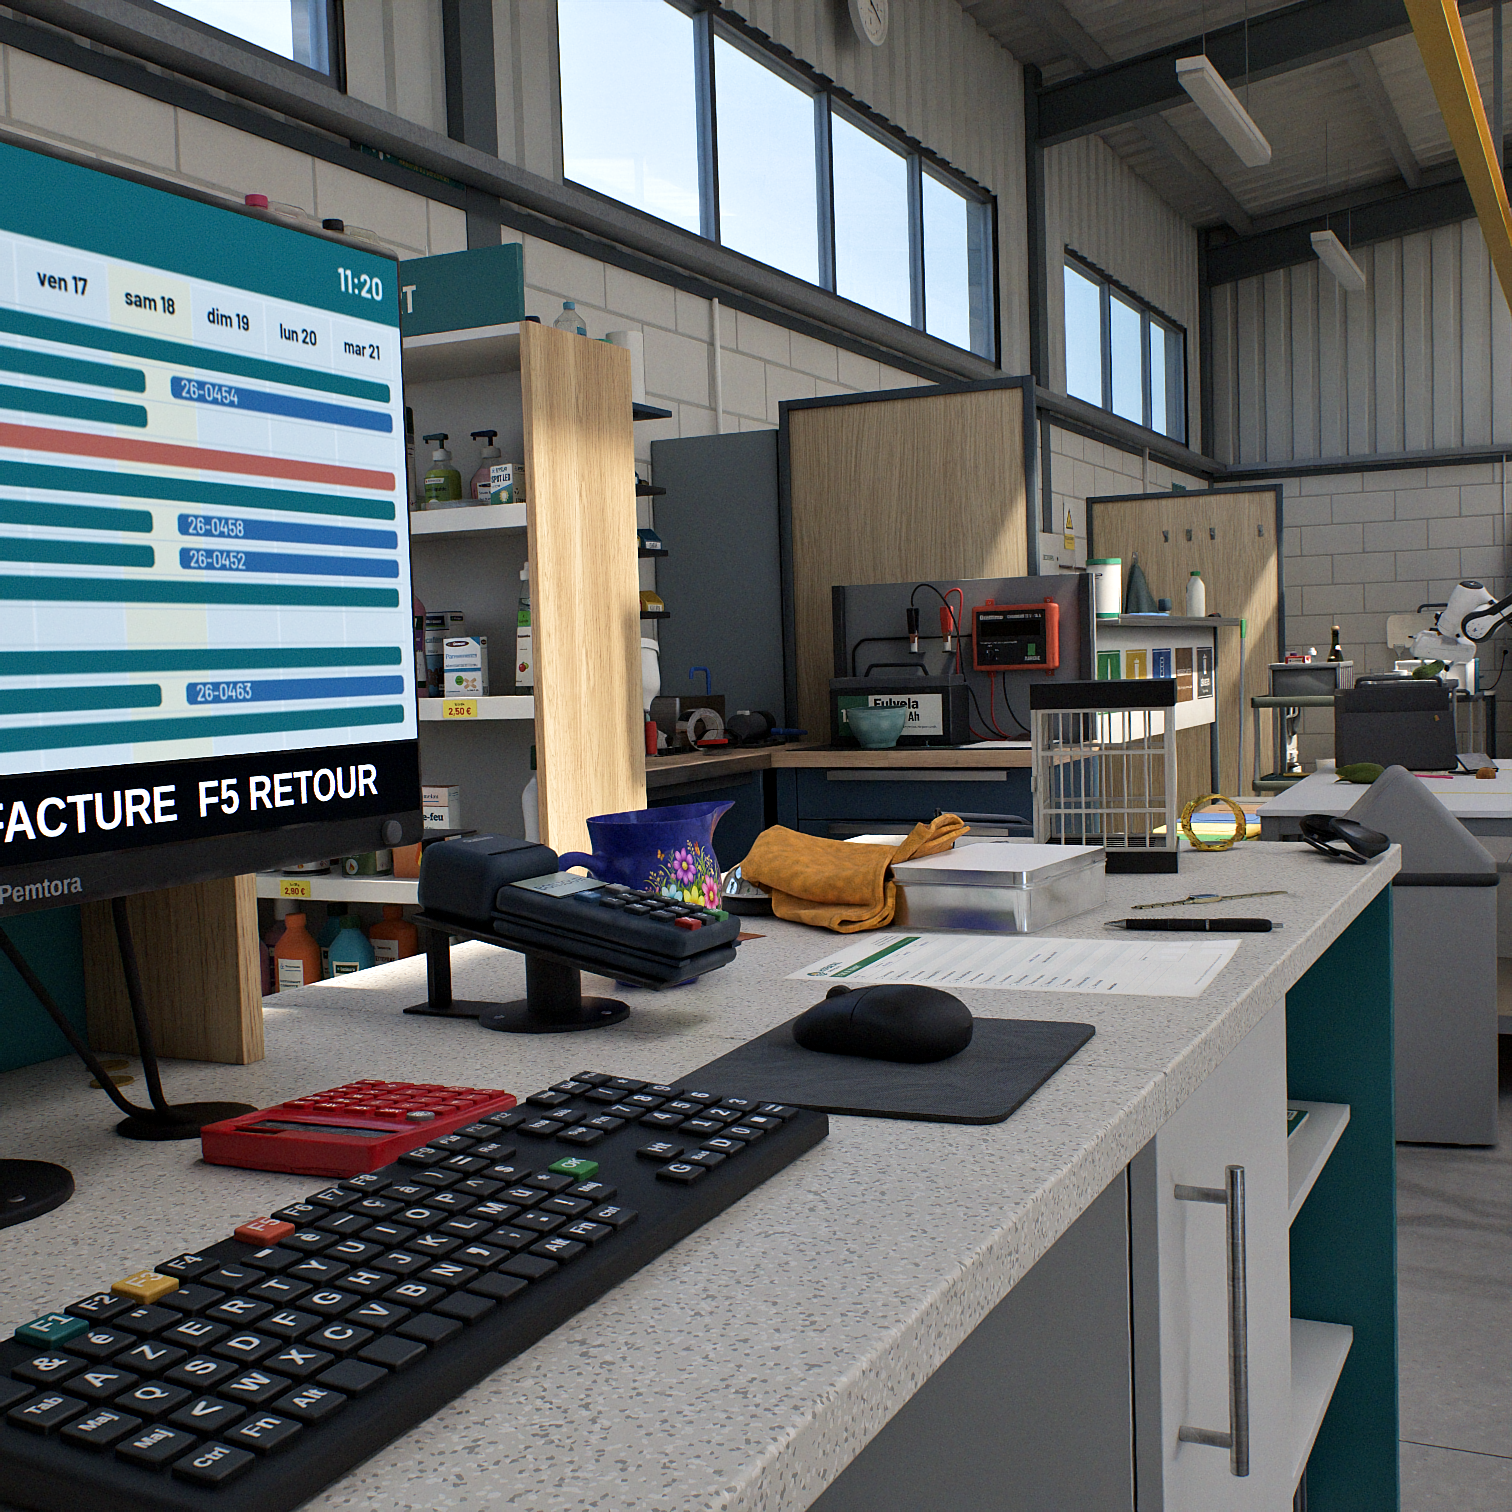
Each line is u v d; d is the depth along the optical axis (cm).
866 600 509.6
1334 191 1293.2
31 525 73.9
